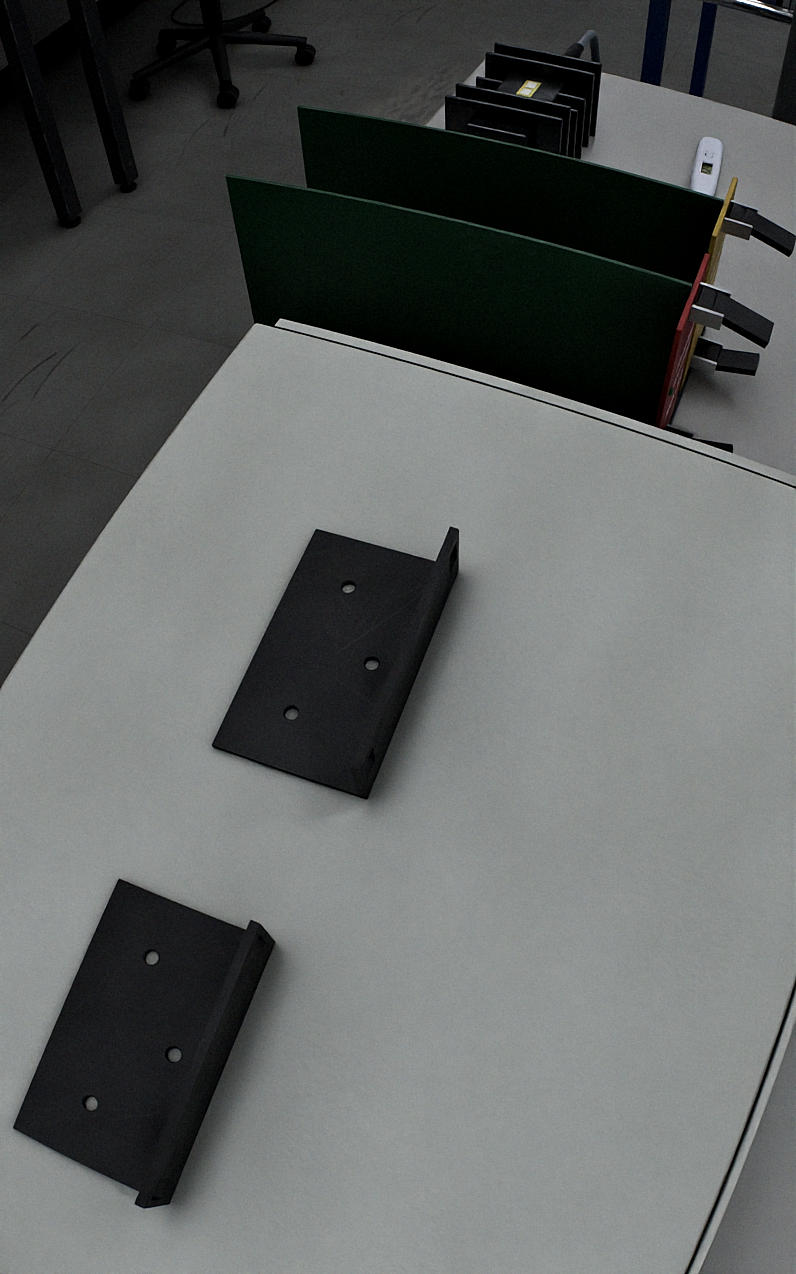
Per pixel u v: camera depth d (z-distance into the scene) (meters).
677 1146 0.249
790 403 0.496
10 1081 0.260
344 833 0.299
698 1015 0.268
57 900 0.289
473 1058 0.265
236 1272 0.233
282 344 0.401
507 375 0.469
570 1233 0.238
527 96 0.564
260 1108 0.258
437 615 0.329
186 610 0.339
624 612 0.334
